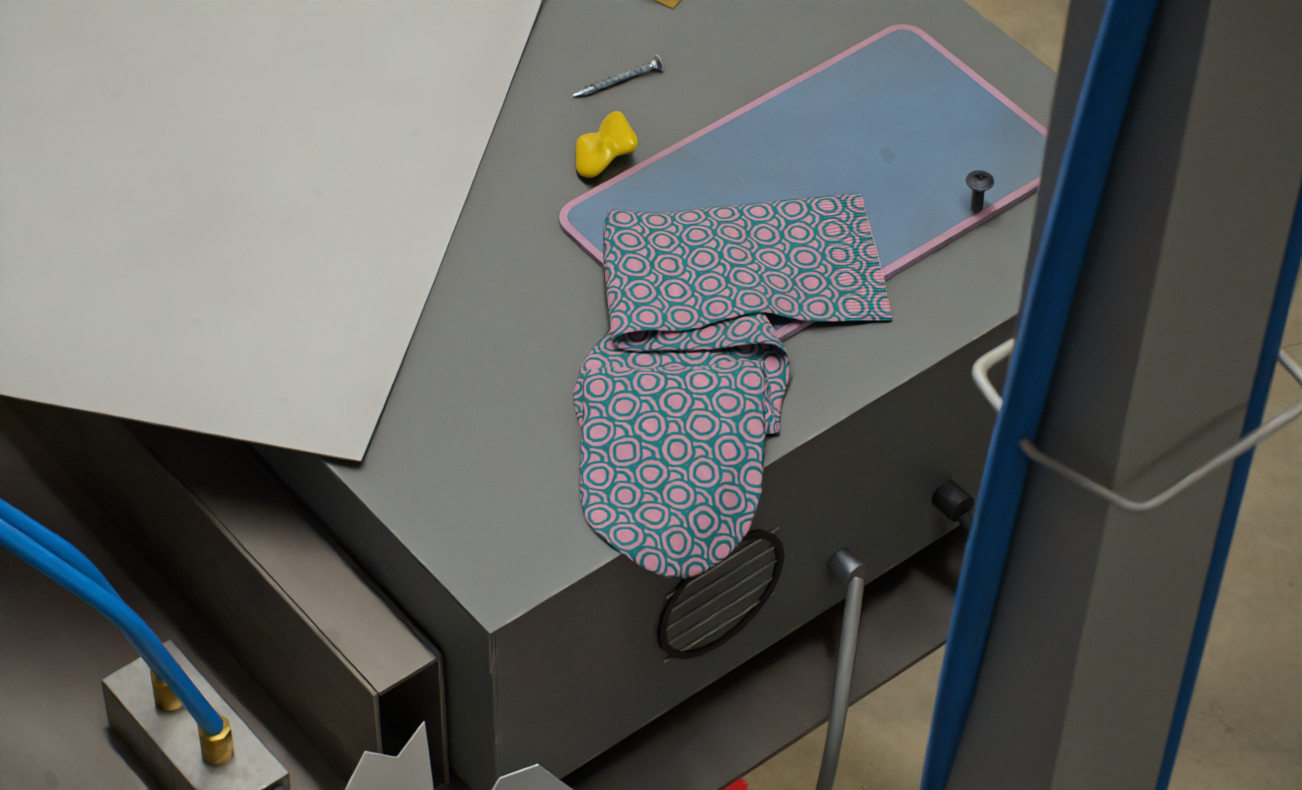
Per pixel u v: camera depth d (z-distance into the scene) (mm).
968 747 981
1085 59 795
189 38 1766
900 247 1669
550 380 1613
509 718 1570
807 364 1622
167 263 1658
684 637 1629
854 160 1708
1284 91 796
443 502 1563
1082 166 795
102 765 1647
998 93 1742
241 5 1782
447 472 1575
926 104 1736
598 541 1548
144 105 1732
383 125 1725
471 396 1606
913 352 1628
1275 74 788
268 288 1648
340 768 1638
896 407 1627
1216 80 772
